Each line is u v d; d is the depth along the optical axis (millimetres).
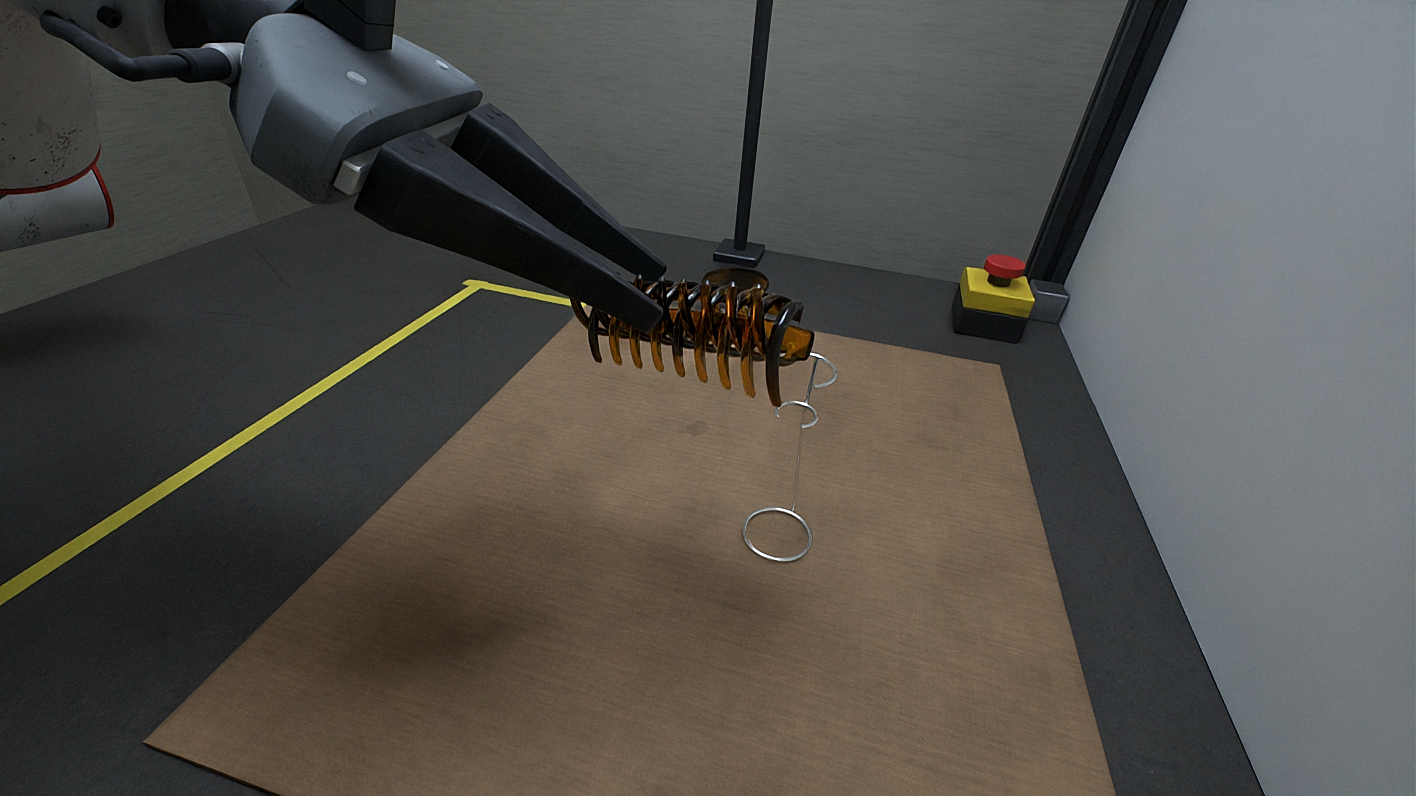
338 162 180
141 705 293
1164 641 361
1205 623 358
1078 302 668
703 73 1073
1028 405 564
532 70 1164
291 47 185
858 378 576
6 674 301
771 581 373
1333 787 259
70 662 308
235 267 696
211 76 178
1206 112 485
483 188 212
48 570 351
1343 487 286
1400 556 252
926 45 951
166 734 279
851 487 448
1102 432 536
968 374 595
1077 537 427
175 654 315
